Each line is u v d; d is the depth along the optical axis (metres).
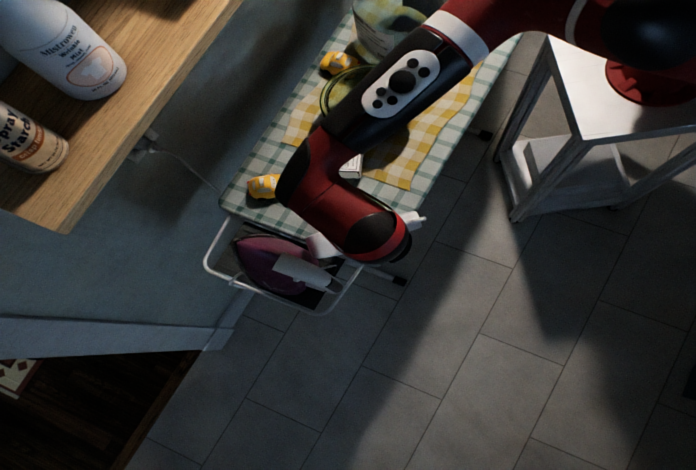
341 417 1.757
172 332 1.429
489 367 1.751
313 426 1.759
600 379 1.703
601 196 1.729
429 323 1.816
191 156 1.106
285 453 1.744
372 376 1.785
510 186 1.786
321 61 1.103
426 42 0.595
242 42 1.060
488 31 0.592
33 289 0.881
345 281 1.893
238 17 1.005
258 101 1.243
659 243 1.808
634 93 1.096
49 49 0.517
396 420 1.735
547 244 1.850
